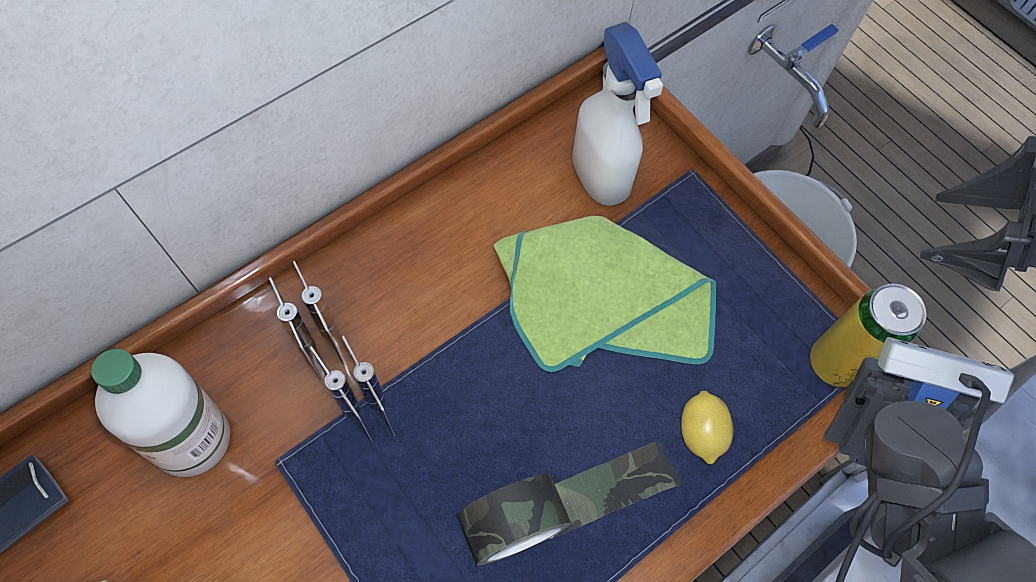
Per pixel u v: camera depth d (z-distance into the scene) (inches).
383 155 37.97
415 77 34.98
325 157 35.23
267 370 36.63
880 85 88.22
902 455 23.08
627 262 38.27
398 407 35.93
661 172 41.39
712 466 35.24
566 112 42.73
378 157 37.83
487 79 38.69
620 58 32.75
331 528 33.79
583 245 38.37
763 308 38.31
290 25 27.88
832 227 70.09
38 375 34.18
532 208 40.35
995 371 25.29
